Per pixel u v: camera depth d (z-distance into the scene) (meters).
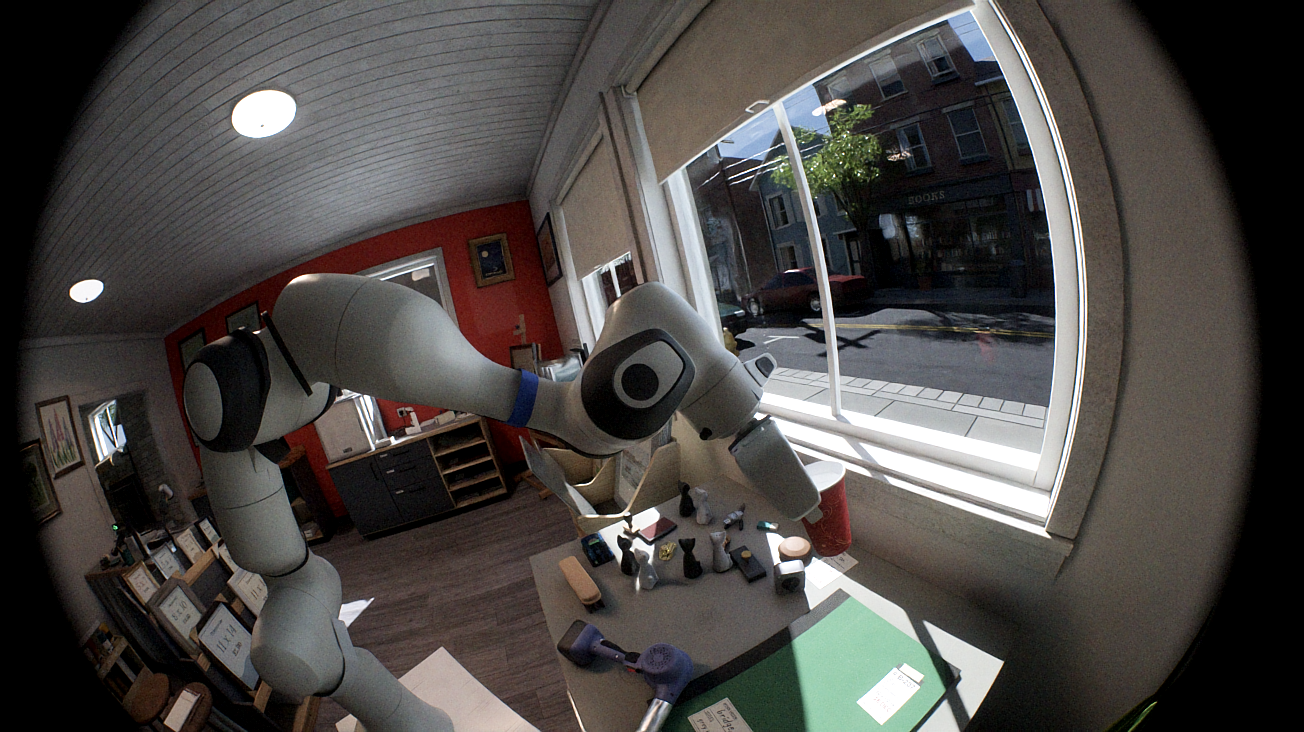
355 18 0.506
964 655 0.286
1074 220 0.189
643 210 1.204
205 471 0.167
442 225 2.792
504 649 1.266
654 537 0.896
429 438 2.529
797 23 0.451
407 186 2.045
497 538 2.248
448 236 2.833
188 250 0.930
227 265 1.468
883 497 0.618
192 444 1.662
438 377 0.281
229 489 0.183
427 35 0.782
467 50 0.975
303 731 0.481
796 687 0.382
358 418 2.221
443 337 0.281
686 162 0.990
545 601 0.725
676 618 0.617
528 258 3.180
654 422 0.296
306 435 2.407
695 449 1.431
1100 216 0.135
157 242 0.605
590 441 0.338
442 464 2.671
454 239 2.862
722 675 0.449
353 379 0.231
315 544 2.223
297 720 0.515
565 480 1.496
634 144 1.150
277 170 1.030
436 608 1.549
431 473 2.481
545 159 2.210
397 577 1.832
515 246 3.112
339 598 0.319
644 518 1.012
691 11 0.636
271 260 1.911
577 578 0.722
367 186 1.764
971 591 0.413
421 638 1.307
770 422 0.378
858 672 0.362
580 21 0.994
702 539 0.857
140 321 0.894
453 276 2.909
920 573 0.543
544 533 2.242
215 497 0.170
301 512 2.367
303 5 0.305
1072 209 0.187
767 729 0.324
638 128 1.147
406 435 2.530
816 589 0.585
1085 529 0.201
